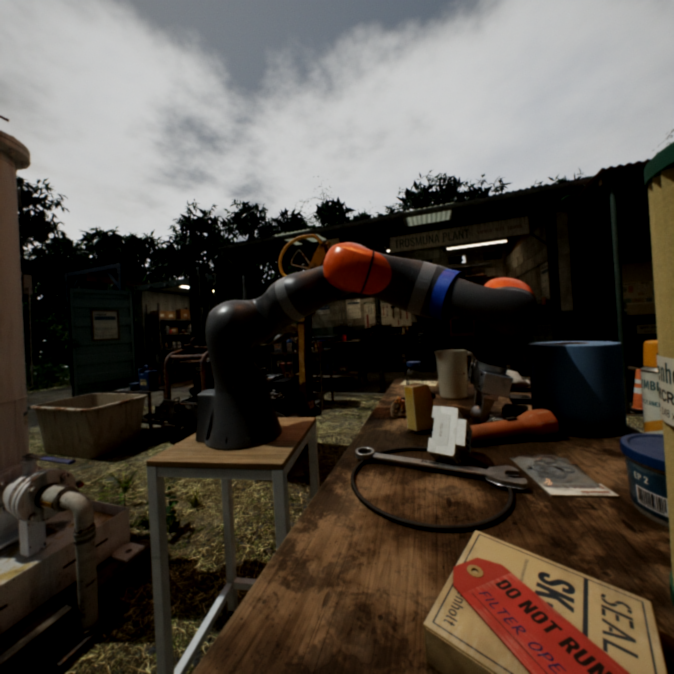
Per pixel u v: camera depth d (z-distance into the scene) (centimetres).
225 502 114.7
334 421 352.8
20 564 114.7
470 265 709.5
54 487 115.5
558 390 64.8
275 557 32.8
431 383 125.0
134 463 263.6
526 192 381.2
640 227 420.6
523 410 76.0
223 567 138.6
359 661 22.1
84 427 275.3
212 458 78.8
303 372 239.7
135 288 691.9
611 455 52.3
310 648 23.2
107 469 254.2
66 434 285.8
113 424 292.7
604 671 18.1
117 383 656.5
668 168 22.8
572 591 23.7
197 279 521.1
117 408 295.6
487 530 35.2
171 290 775.8
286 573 30.6
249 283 582.5
